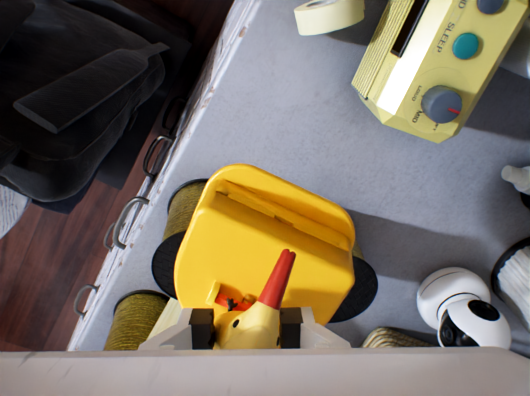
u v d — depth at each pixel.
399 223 0.503
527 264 0.502
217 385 0.135
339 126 0.443
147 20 0.893
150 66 0.814
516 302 0.504
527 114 0.450
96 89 0.586
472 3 0.303
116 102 0.648
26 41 0.631
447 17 0.306
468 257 0.532
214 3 1.215
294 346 0.190
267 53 0.405
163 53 0.925
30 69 0.589
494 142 0.462
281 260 0.186
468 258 0.533
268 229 0.232
